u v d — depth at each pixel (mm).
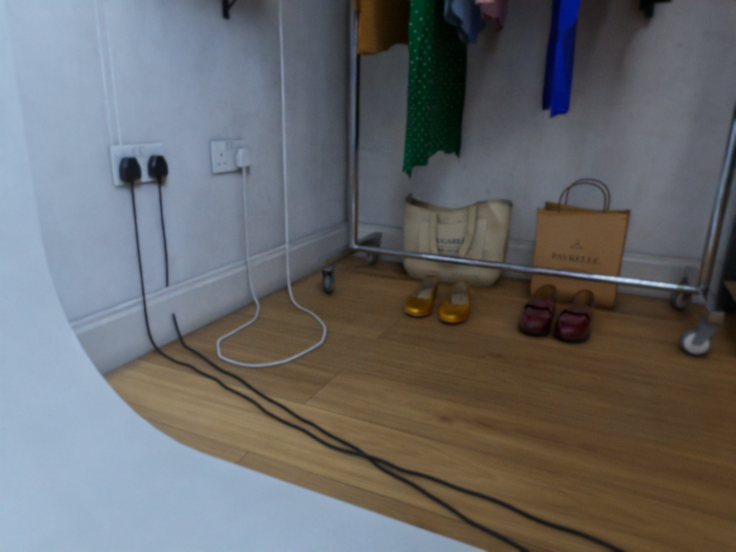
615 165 1746
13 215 900
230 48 1435
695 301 1736
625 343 1409
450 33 1621
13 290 908
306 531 749
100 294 1169
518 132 1847
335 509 792
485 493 834
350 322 1515
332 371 1222
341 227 2160
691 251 1718
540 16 1727
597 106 1724
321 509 792
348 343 1374
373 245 2038
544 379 1205
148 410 1047
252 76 1535
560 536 751
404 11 1659
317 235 1989
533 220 1902
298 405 1076
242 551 713
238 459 904
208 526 755
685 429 1019
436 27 1498
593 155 1766
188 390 1126
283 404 1079
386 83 1999
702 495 840
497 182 1921
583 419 1047
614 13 1640
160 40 1220
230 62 1443
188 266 1406
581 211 1749
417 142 1502
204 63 1356
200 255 1442
